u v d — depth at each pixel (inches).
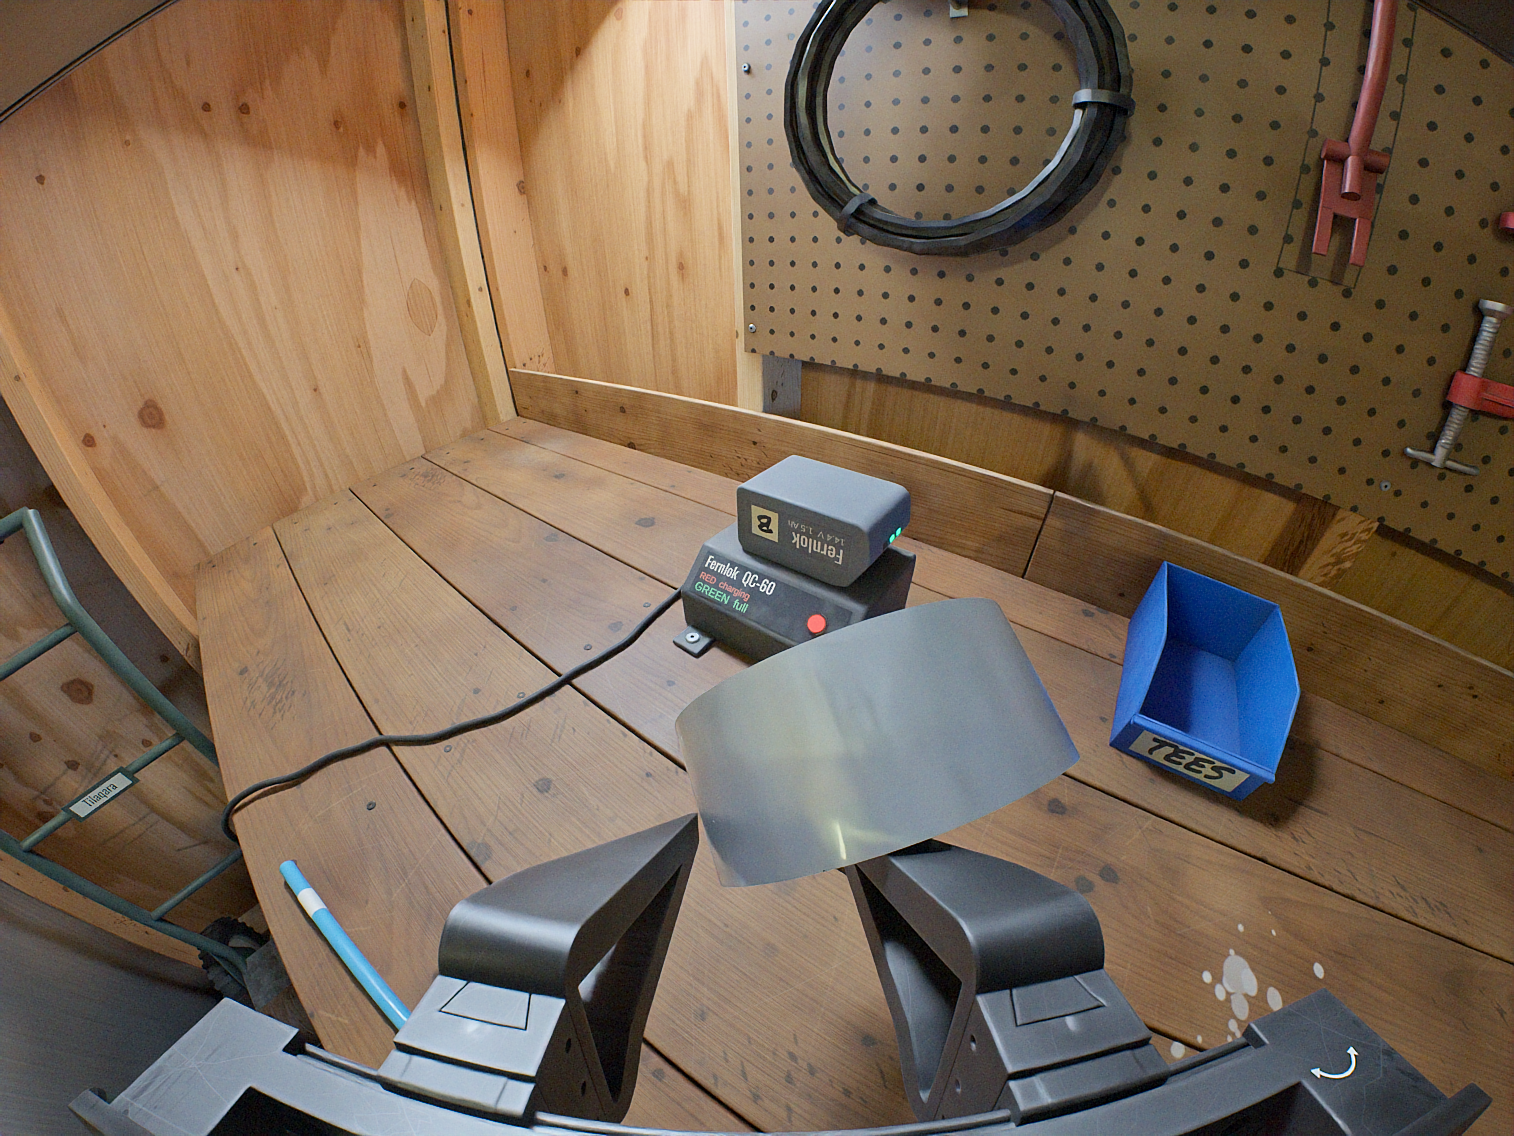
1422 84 3.69
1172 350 11.61
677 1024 7.54
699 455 26.68
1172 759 10.93
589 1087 2.01
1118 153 9.58
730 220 21.87
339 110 19.86
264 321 22.83
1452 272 5.42
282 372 25.04
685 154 20.94
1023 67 9.53
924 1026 2.62
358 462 31.71
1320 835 8.57
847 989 8.02
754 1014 7.70
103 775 20.38
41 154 8.81
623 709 14.13
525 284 32.06
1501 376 5.45
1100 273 11.80
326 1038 6.32
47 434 13.36
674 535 21.63
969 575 18.84
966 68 10.38
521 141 26.19
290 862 9.15
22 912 11.77
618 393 28.05
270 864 9.27
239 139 16.54
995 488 17.61
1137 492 17.37
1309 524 12.02
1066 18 7.16
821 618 13.61
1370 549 11.81
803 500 13.46
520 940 2.12
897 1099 6.19
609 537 21.66
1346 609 10.82
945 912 2.34
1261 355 9.98
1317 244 6.95
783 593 14.39
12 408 11.50
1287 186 7.32
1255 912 7.60
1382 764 9.61
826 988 8.06
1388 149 5.13
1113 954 7.76
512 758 12.66
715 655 15.85
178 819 25.48
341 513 24.99
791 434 22.24
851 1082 6.54
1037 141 10.66
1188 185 8.95
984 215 11.44
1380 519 9.30
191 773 26.16
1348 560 10.60
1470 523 7.29
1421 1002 4.37
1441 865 6.55
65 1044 8.87
